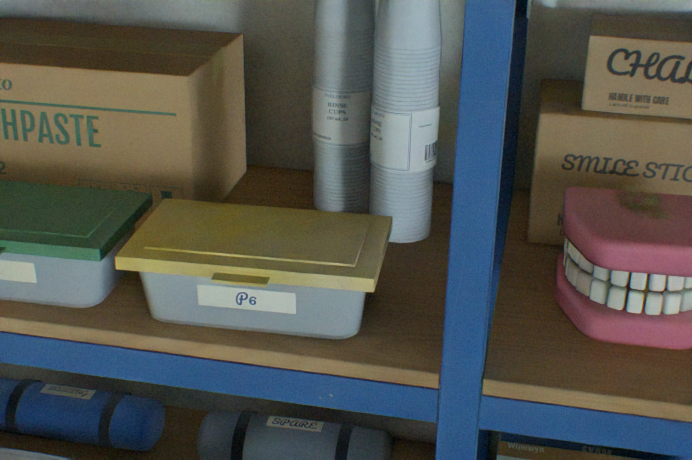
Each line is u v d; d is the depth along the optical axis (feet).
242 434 4.376
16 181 3.419
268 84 4.195
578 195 3.149
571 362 2.877
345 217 3.182
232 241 2.990
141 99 3.465
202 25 4.152
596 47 3.343
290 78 4.164
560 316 3.124
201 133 3.588
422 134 3.438
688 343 2.925
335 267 2.857
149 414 4.515
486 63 2.423
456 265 2.659
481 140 2.504
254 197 3.966
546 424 2.798
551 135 3.431
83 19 4.256
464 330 2.733
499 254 4.108
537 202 3.540
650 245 2.829
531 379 2.793
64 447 4.610
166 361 2.992
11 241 2.987
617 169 3.434
